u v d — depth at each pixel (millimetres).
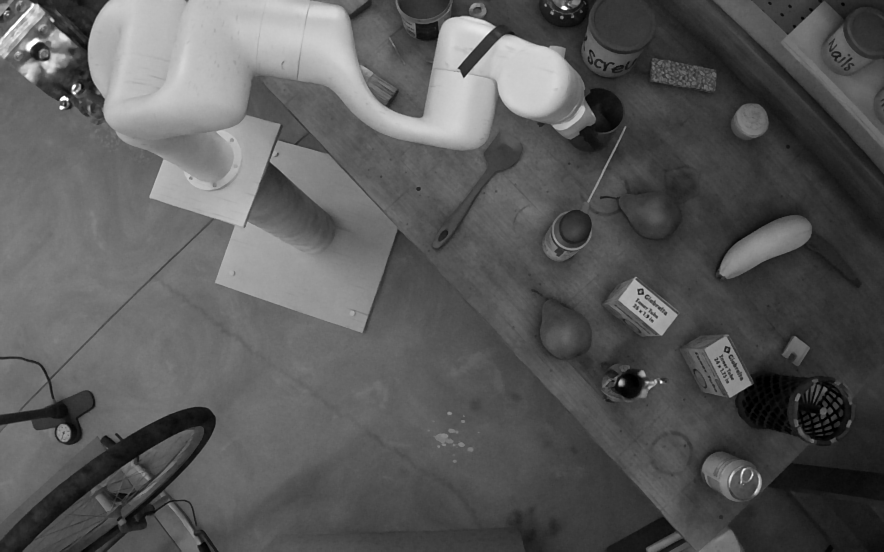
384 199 1046
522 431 1860
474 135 626
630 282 889
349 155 1060
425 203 1039
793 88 913
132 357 1997
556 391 989
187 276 2006
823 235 971
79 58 1626
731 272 950
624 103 1026
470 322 1907
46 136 2116
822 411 763
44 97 2135
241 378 1955
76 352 2022
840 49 675
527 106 589
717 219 992
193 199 1178
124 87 603
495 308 1011
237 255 1984
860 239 964
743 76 994
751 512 1766
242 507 1913
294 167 1996
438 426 1884
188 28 547
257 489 1914
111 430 1979
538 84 579
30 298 2056
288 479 1909
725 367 857
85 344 2022
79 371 2010
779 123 997
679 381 972
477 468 1861
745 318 971
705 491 949
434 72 623
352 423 1909
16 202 2101
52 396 1972
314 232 1753
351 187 1972
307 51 571
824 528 1459
